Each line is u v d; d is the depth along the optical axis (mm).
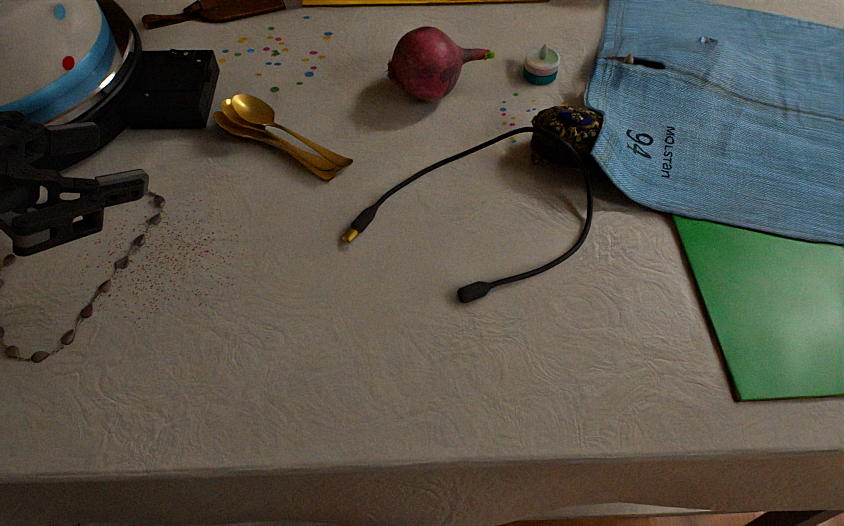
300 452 441
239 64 697
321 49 714
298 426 452
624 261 538
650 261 538
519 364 481
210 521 511
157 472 436
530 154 615
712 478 475
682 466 458
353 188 589
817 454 448
